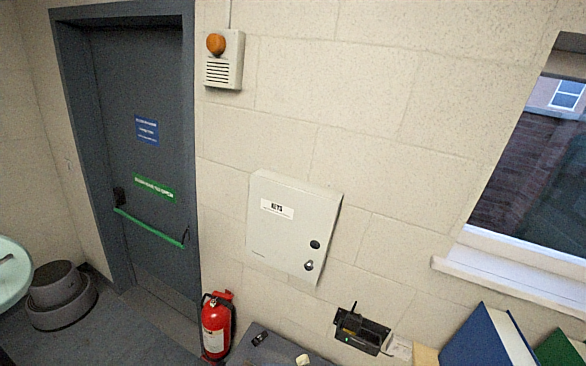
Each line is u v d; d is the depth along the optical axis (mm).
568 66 455
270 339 956
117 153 1346
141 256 1667
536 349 544
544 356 516
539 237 1877
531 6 377
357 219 673
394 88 523
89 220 1531
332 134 621
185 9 669
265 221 726
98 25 1013
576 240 1528
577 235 1531
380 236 660
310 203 636
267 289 947
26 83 1240
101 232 1491
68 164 1366
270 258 773
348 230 697
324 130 627
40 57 1134
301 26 560
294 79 614
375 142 582
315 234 664
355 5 497
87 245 1725
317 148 652
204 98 757
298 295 883
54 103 1220
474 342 541
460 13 426
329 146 636
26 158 1336
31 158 1360
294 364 873
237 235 910
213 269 1061
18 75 1197
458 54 450
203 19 663
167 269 1555
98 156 1350
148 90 1058
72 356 1305
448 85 476
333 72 567
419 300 675
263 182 679
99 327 1503
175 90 987
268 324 1033
